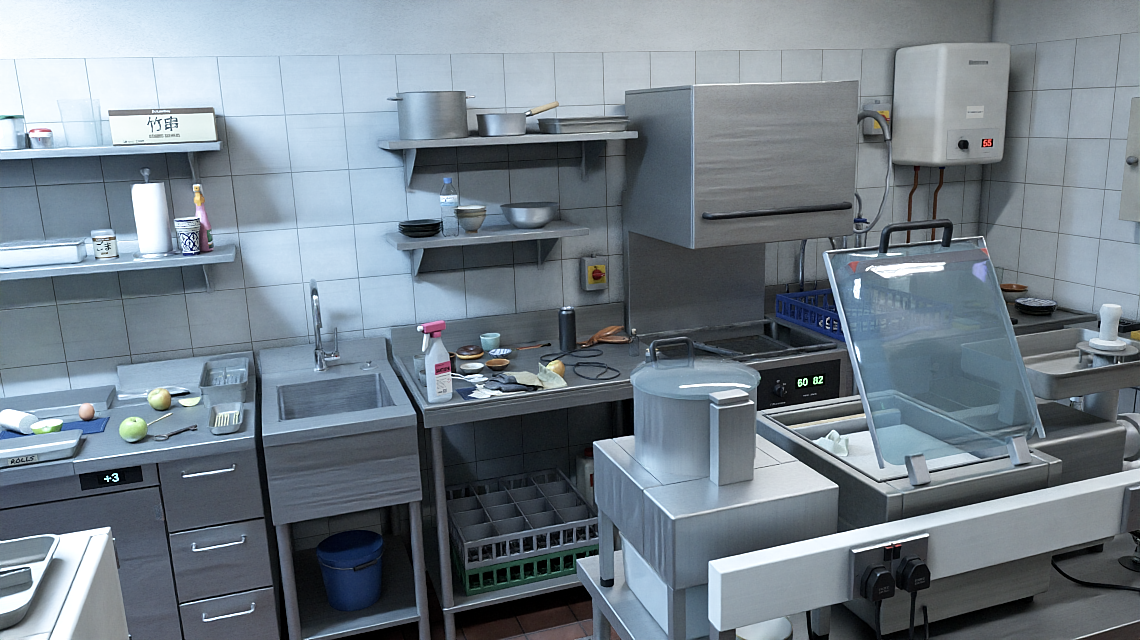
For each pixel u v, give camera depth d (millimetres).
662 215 3180
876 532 1406
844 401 1920
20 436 2630
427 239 3056
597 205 3524
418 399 2817
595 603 1841
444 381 2798
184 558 2622
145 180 2852
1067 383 1657
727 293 3728
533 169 3406
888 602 1504
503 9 3244
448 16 3185
